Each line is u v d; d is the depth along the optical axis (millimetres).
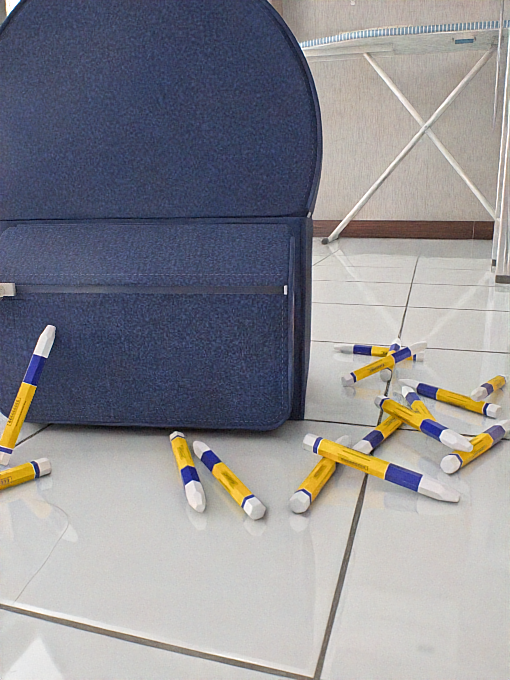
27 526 373
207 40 462
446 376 670
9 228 521
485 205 2337
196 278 468
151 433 519
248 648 270
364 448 461
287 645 271
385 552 342
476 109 2491
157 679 252
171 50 464
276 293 461
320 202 2788
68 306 483
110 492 416
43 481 433
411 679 250
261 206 496
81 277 478
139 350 483
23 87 488
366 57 2331
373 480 429
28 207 517
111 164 497
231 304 468
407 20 2481
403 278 1440
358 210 2530
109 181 503
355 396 608
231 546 350
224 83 470
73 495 412
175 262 478
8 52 485
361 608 296
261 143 478
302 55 462
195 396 489
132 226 509
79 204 512
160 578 321
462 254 1988
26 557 340
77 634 279
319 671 256
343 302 1131
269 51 465
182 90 471
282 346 472
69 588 313
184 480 411
